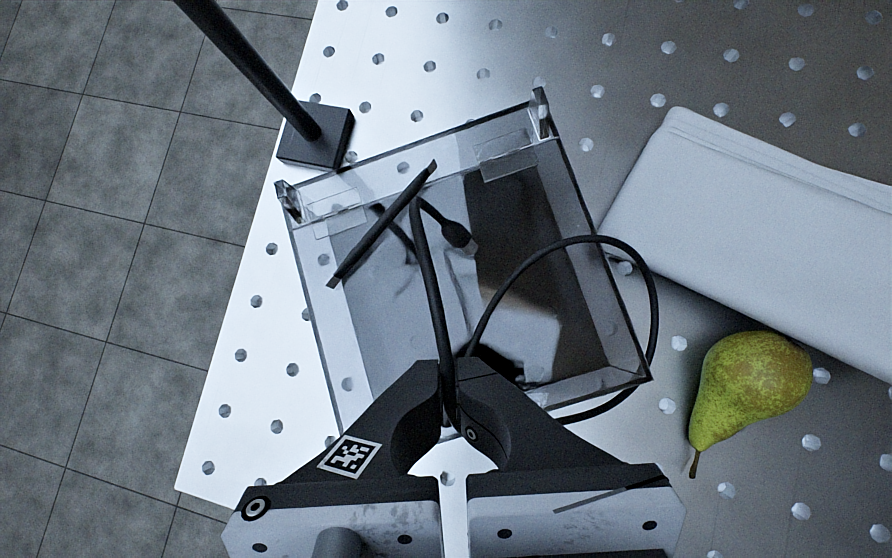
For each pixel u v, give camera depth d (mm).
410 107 352
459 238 227
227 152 1239
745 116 316
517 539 76
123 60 1332
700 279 263
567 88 337
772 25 323
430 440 129
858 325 231
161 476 1131
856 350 231
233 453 331
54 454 1179
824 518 275
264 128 1234
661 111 325
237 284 350
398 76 357
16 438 1201
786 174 269
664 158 289
